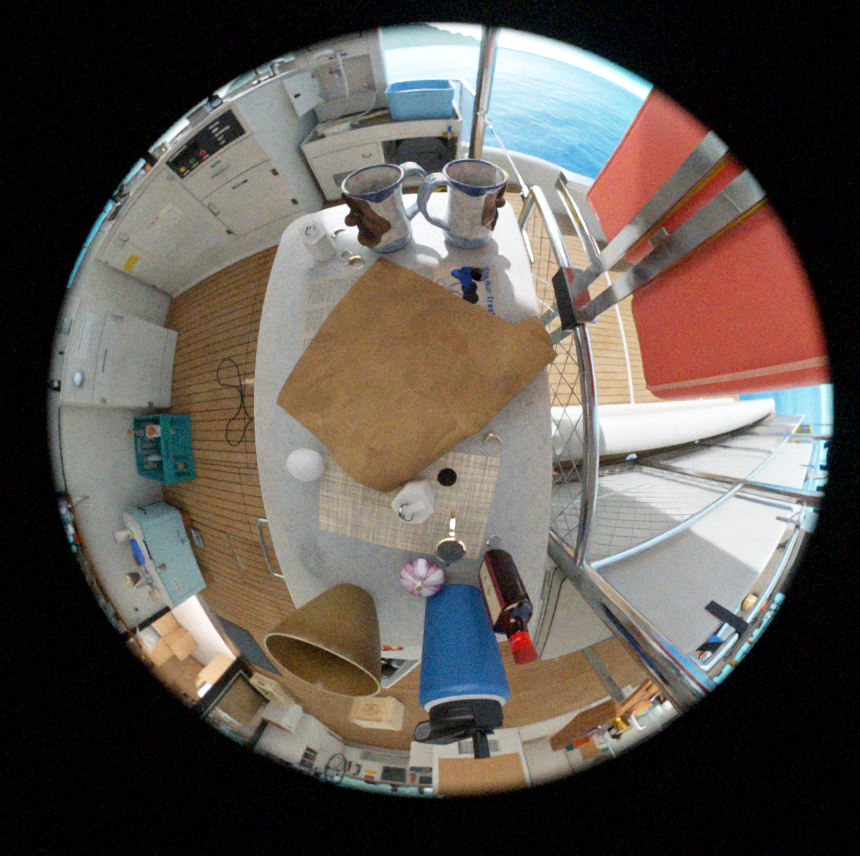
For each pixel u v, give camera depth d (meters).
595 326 1.443
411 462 0.268
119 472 0.517
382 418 0.262
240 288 0.948
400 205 0.226
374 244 0.278
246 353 0.934
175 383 0.931
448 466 0.298
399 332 0.299
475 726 0.064
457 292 0.307
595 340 1.439
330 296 0.307
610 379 1.430
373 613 0.246
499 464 0.298
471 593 0.258
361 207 0.207
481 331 0.285
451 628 0.191
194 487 0.910
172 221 0.386
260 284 0.947
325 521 0.295
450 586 0.273
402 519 0.245
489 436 0.295
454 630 0.187
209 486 0.911
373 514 0.296
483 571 0.268
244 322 0.940
